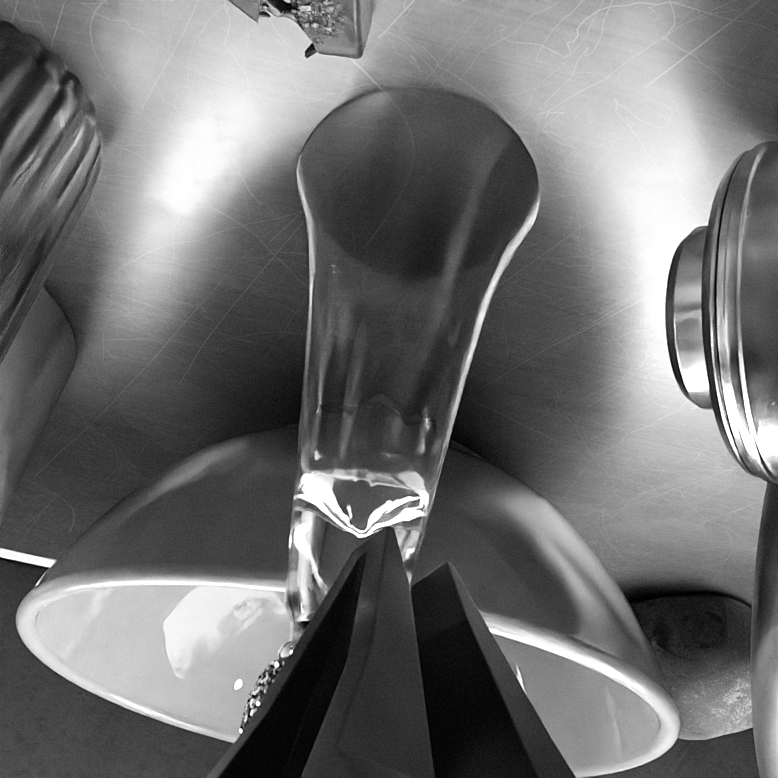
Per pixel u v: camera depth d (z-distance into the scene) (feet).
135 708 1.239
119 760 1.515
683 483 1.081
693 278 0.526
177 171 0.757
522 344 0.892
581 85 0.623
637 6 0.565
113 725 1.548
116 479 1.333
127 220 0.822
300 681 0.414
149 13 0.625
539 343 0.886
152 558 0.741
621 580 1.367
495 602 0.712
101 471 1.317
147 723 1.562
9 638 1.604
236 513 0.765
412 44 0.616
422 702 0.354
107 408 1.144
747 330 0.456
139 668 1.240
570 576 0.804
